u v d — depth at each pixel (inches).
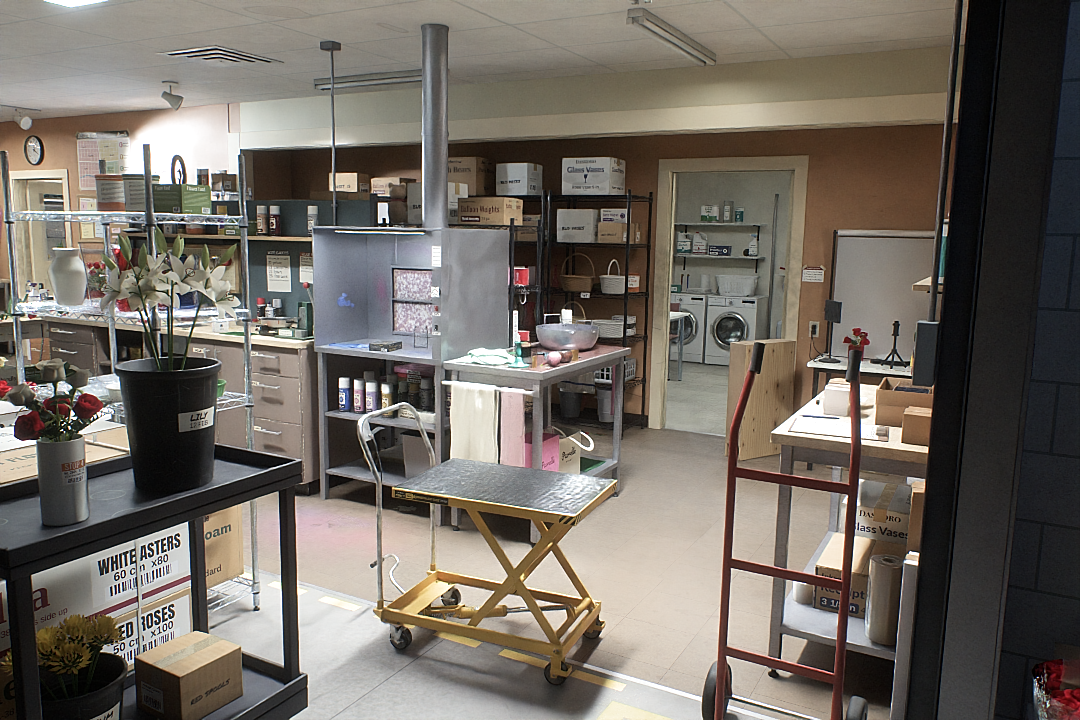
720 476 216.51
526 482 123.20
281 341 187.48
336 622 132.05
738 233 413.57
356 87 268.37
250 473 94.57
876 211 229.56
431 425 177.87
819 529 178.52
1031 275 82.33
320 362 186.86
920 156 222.71
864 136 228.71
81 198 356.37
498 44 202.93
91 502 83.66
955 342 87.76
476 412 162.42
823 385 242.04
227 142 311.21
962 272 86.65
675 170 254.85
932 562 91.50
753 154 243.61
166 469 86.57
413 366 218.32
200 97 295.52
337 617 133.76
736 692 114.03
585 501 114.97
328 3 169.00
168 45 211.30
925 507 90.06
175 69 243.54
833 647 127.11
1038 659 94.36
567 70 233.62
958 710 90.54
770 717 108.14
